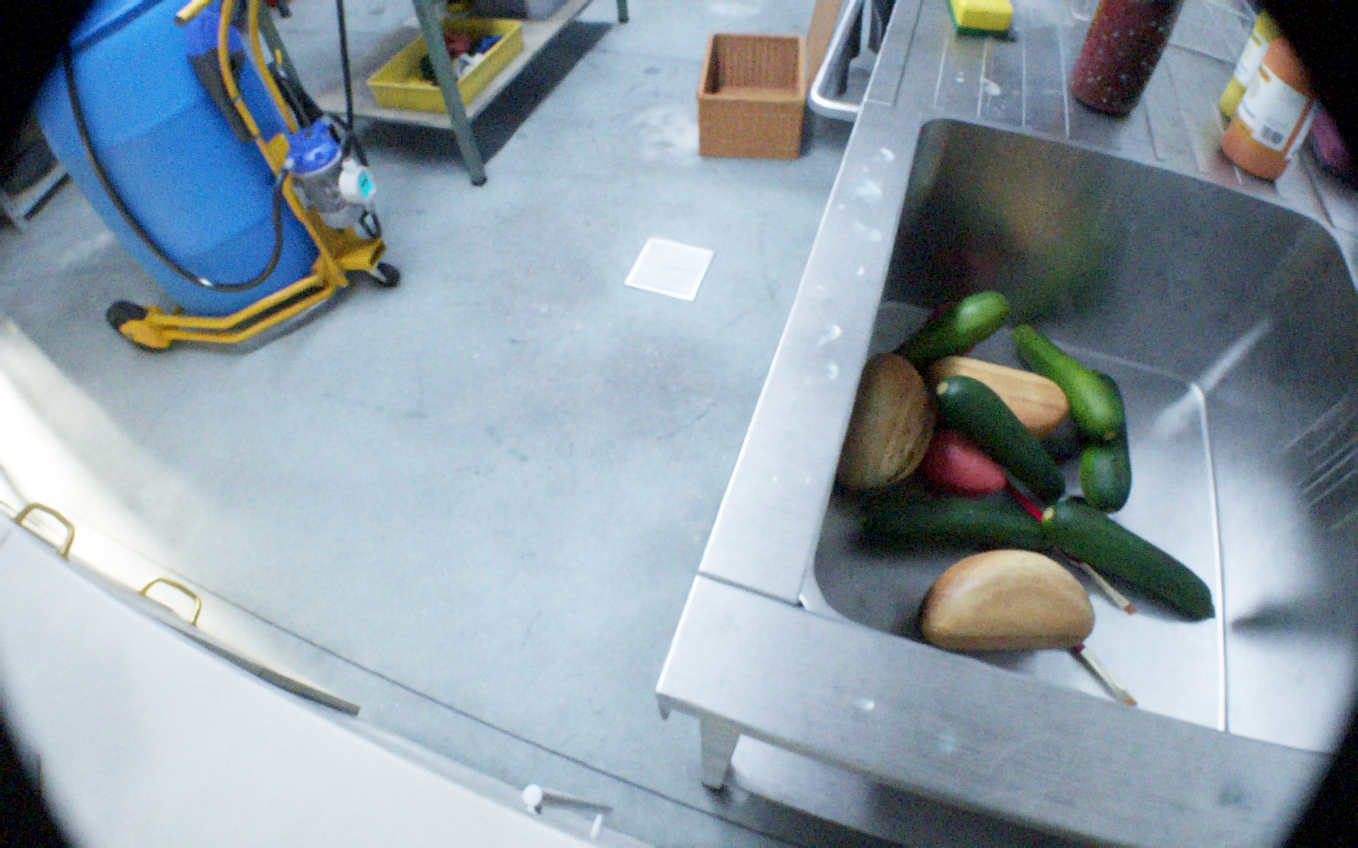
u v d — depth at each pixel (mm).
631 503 1388
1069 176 594
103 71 1044
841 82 985
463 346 1655
